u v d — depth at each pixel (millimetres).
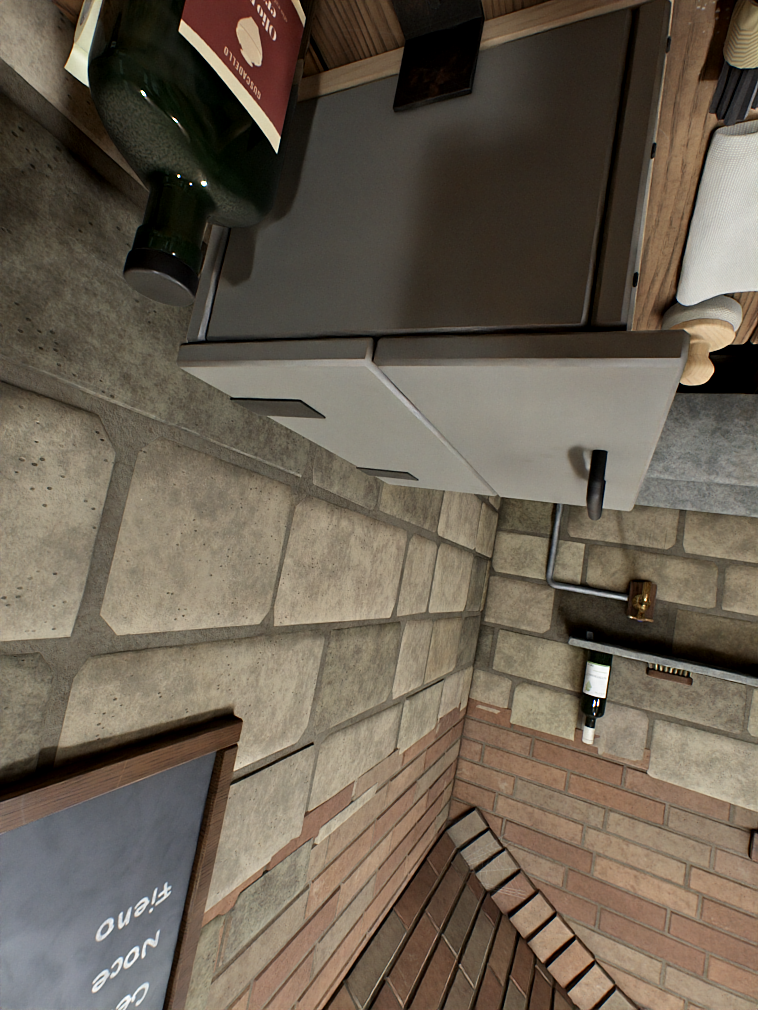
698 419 1277
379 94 325
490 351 259
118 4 215
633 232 242
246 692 639
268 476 631
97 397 414
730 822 1477
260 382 361
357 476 838
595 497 369
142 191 426
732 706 1516
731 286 479
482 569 1778
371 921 1202
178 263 243
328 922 970
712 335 512
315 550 749
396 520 1022
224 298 355
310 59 345
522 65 283
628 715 1628
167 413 475
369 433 450
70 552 404
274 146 278
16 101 337
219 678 589
